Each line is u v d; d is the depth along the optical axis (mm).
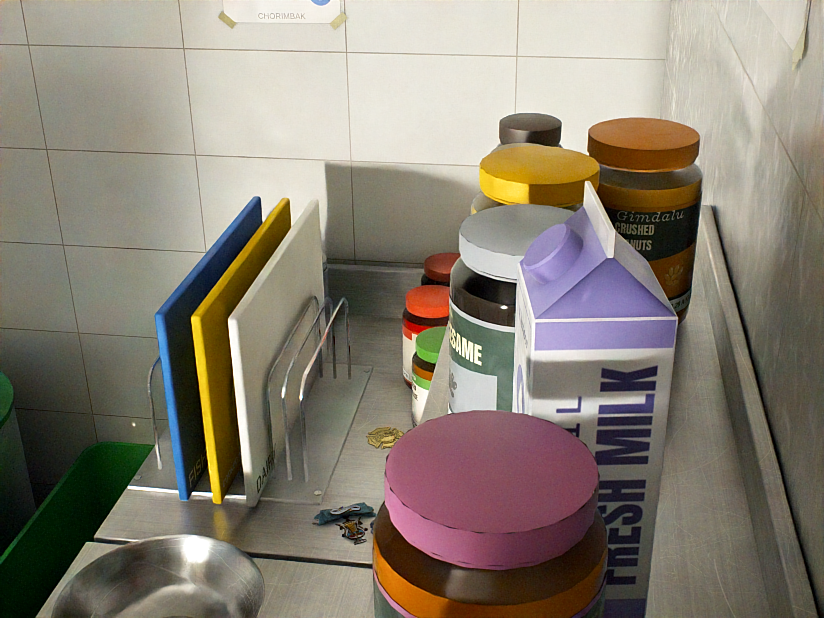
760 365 745
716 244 966
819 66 614
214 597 1304
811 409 584
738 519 670
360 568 1387
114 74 1949
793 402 631
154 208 2059
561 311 505
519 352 564
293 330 1622
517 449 451
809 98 636
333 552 1416
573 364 515
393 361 1885
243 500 1522
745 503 685
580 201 770
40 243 2134
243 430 1439
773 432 685
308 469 1579
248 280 1567
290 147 1958
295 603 1329
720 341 849
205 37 1891
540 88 1837
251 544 1434
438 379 832
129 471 2131
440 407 795
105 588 1279
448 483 429
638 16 1759
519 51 1815
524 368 543
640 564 571
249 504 1495
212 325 1420
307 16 1843
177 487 1543
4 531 1929
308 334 1611
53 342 2237
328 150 1949
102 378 2259
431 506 416
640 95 1816
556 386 520
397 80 1871
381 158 1940
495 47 1818
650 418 530
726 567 629
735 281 880
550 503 417
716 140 1056
